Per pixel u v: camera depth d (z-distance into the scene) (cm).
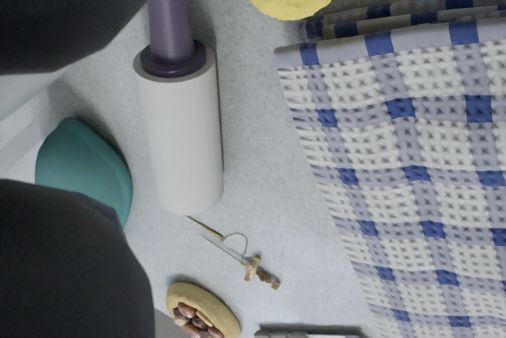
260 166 34.7
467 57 20.7
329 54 23.6
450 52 21.0
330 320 41.1
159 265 50.6
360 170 26.4
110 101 39.1
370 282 31.3
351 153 26.1
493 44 19.9
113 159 41.2
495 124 21.3
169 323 110.7
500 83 20.8
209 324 48.6
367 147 25.3
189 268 47.9
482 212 24.5
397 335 33.2
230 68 31.0
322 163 27.6
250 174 35.7
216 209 40.2
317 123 26.2
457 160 23.2
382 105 24.1
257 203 37.2
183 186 33.1
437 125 23.1
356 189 27.3
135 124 39.2
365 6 24.4
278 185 34.9
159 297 55.1
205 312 47.9
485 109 21.4
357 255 30.5
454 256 26.9
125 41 34.4
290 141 32.0
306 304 41.5
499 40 19.6
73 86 40.5
